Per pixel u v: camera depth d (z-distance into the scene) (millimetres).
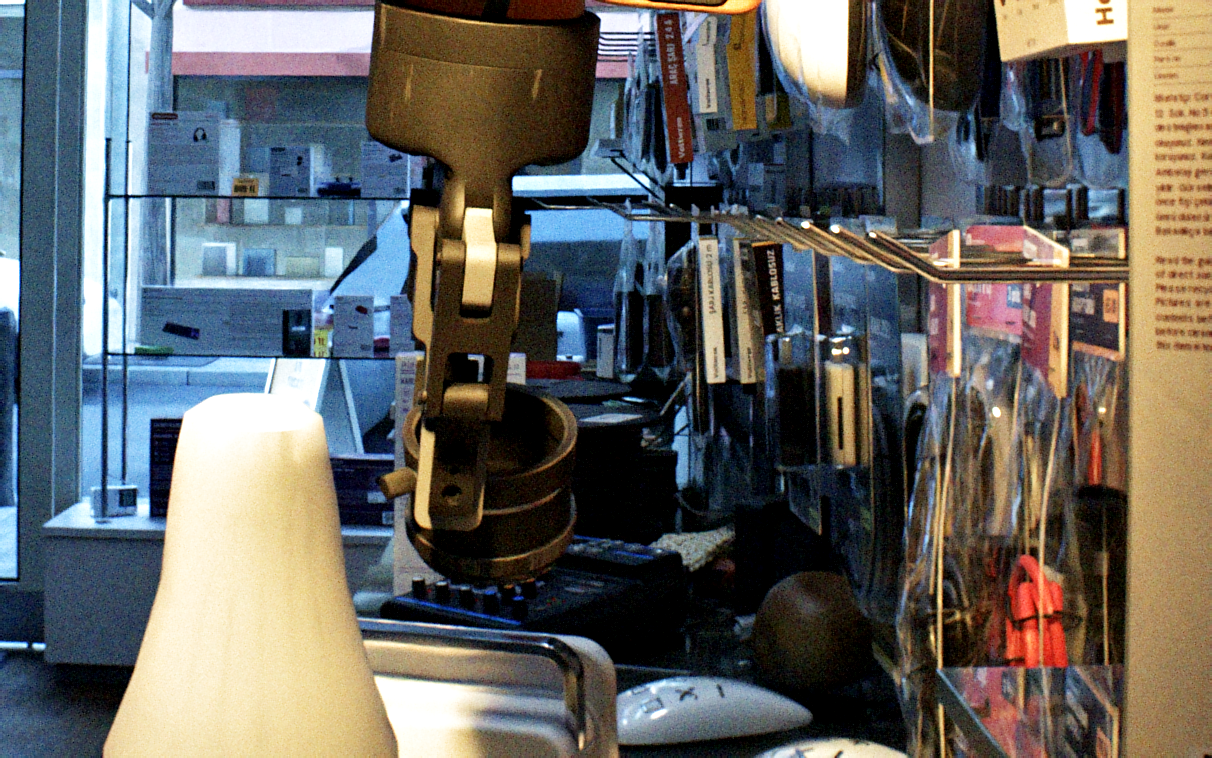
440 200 717
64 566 5550
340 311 5749
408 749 869
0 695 5393
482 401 682
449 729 862
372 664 916
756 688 1235
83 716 5203
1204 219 375
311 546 406
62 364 6014
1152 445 379
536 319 4634
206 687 398
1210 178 374
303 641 402
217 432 405
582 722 862
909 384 1481
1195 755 367
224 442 404
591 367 4362
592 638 1459
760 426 2844
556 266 9289
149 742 399
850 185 2117
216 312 5788
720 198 2722
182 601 404
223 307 5789
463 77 693
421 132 699
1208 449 370
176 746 395
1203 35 377
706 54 1985
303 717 398
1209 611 367
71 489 5983
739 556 1558
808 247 971
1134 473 381
